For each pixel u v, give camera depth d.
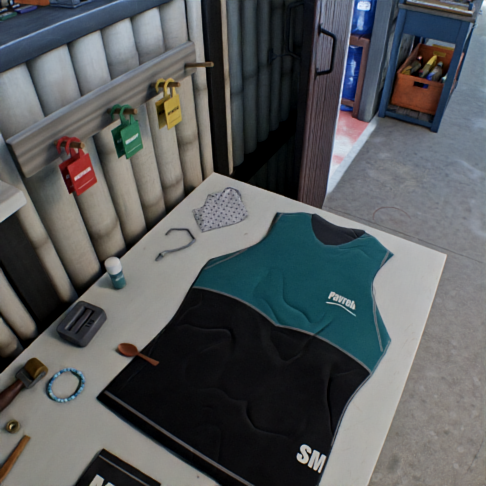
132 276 0.816
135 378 0.653
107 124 0.714
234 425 0.598
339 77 1.622
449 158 2.509
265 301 0.761
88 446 0.580
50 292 0.776
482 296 1.739
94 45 0.667
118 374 0.662
